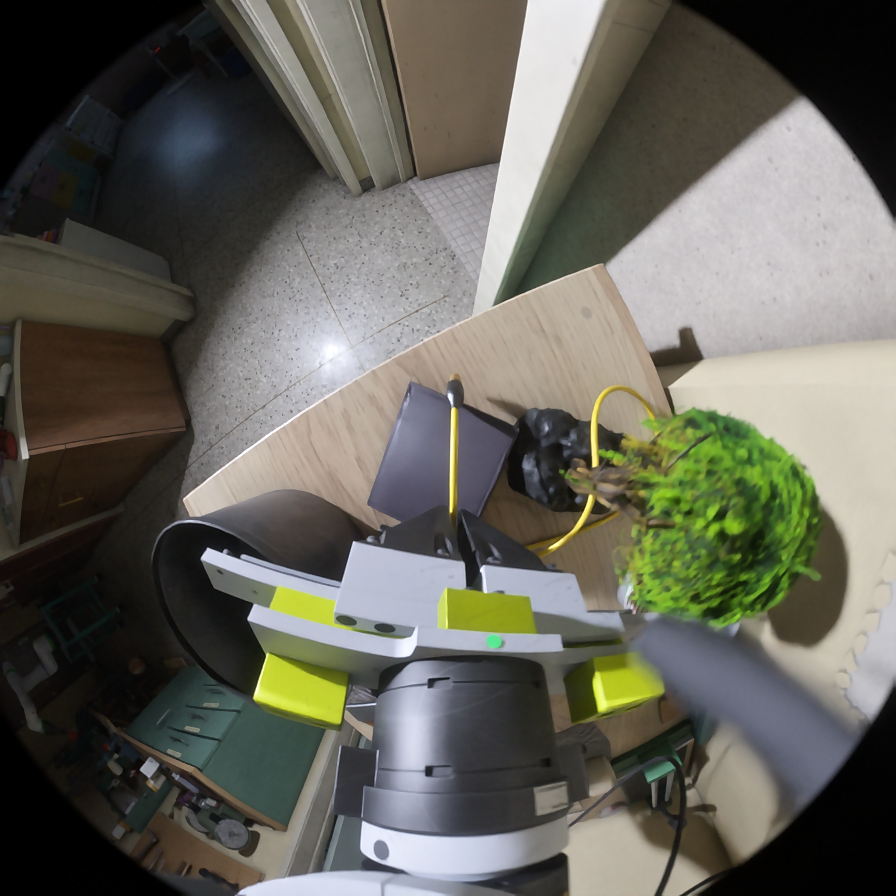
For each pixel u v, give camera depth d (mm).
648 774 217
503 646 74
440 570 107
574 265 355
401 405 212
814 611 79
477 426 197
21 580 494
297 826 492
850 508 55
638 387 209
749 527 51
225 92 777
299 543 158
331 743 994
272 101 833
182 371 1098
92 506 880
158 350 985
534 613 97
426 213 964
